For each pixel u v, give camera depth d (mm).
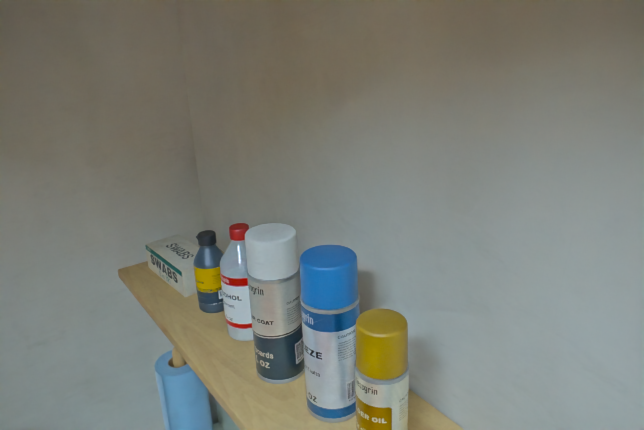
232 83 898
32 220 967
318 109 710
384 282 680
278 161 831
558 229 459
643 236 402
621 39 382
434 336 625
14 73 892
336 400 621
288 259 650
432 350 634
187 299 919
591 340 458
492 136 492
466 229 545
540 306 493
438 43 519
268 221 908
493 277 531
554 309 481
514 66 457
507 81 466
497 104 480
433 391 650
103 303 1084
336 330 588
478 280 548
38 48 902
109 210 1042
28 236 971
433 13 515
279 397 677
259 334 683
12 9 867
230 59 883
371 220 672
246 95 867
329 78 675
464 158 526
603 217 424
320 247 613
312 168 756
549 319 488
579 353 470
